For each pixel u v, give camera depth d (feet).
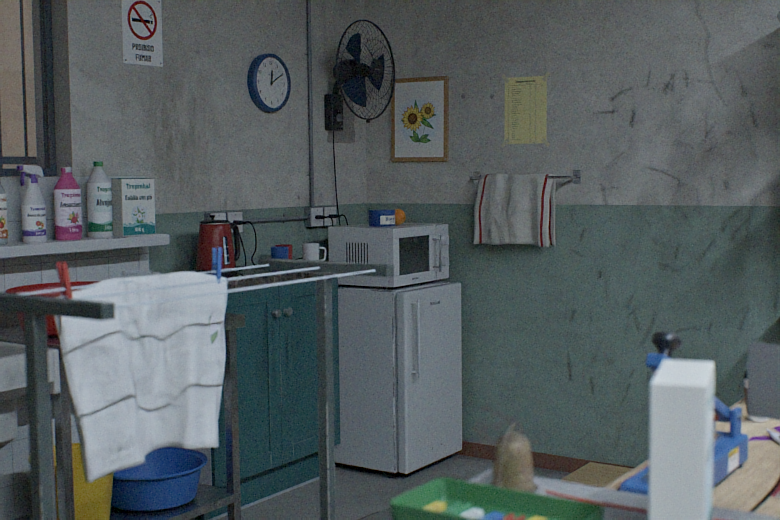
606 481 13.944
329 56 16.210
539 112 15.289
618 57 14.547
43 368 5.276
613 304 14.857
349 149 16.720
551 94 15.162
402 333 14.837
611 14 14.558
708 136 13.918
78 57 12.278
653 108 14.317
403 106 16.573
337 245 15.418
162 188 13.450
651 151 14.378
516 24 15.396
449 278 16.368
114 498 11.751
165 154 13.472
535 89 15.298
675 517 3.774
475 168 15.963
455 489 4.586
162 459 12.740
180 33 13.610
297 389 14.490
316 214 15.864
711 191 13.950
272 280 13.786
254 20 14.771
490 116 15.752
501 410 16.013
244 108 14.667
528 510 4.384
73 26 12.202
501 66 15.586
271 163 15.181
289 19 15.395
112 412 6.159
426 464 15.397
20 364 9.606
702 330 14.155
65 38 12.175
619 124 14.611
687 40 13.982
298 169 15.690
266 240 15.150
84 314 4.987
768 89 13.434
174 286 6.051
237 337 13.451
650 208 14.446
